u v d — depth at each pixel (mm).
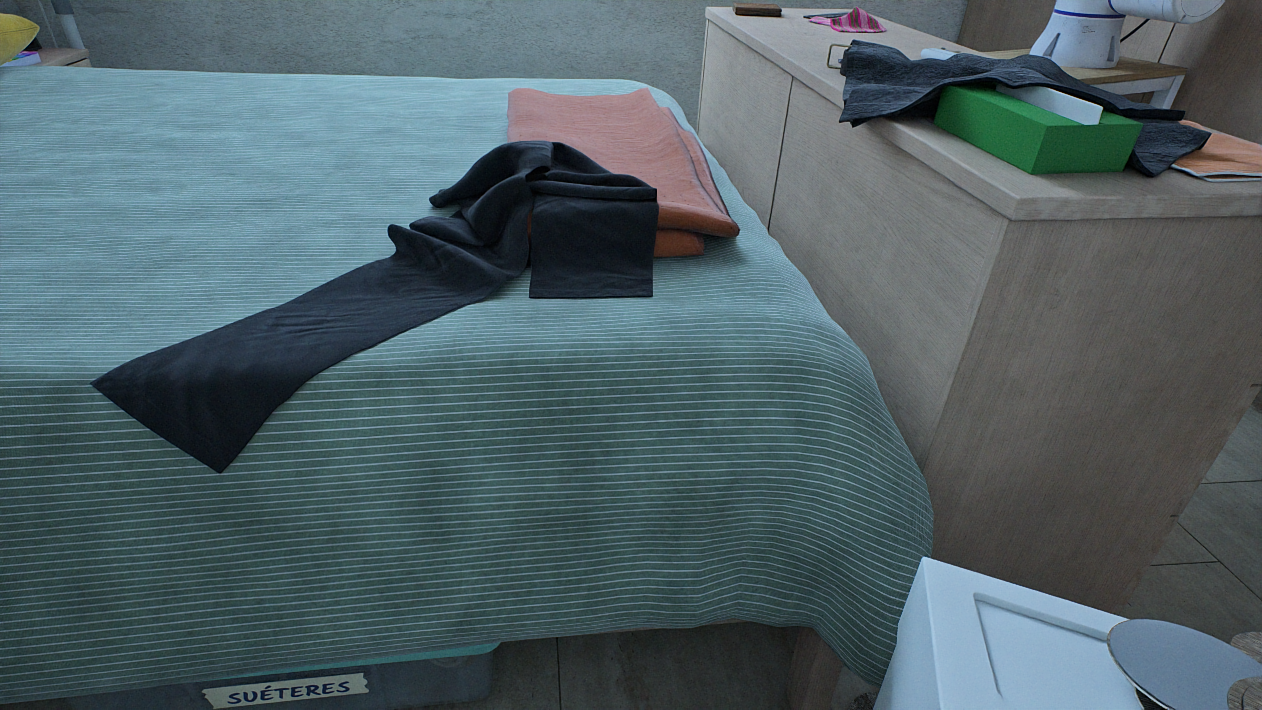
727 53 1690
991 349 805
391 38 2630
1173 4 1599
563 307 844
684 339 789
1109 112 792
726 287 898
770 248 1023
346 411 712
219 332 782
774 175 1389
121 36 2533
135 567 724
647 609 812
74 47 2326
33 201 1065
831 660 955
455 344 759
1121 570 1049
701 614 813
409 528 754
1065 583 1051
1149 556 1042
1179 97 1913
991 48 2646
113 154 1269
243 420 698
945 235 833
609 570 800
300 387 712
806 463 774
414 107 1619
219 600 749
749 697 1069
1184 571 1315
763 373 772
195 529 724
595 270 941
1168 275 781
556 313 828
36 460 681
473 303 853
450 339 770
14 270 881
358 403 714
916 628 580
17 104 1493
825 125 1153
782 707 1058
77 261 918
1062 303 783
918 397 902
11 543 701
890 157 952
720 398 760
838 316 1125
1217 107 1814
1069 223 731
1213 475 1543
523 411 739
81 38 2523
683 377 760
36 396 688
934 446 875
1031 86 830
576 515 770
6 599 715
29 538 702
